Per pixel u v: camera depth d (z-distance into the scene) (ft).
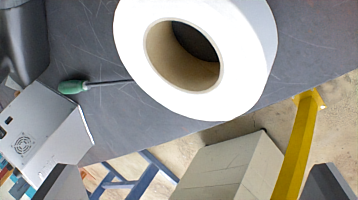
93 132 1.998
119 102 1.496
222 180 4.630
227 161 5.022
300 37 0.739
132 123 1.577
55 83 1.804
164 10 0.711
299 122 3.765
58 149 1.720
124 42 0.874
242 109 0.811
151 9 0.730
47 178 0.230
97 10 1.098
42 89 1.878
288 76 0.852
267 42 0.678
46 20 1.351
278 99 0.937
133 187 7.627
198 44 0.962
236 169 4.584
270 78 0.898
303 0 0.658
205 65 0.968
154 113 1.390
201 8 0.651
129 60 0.922
